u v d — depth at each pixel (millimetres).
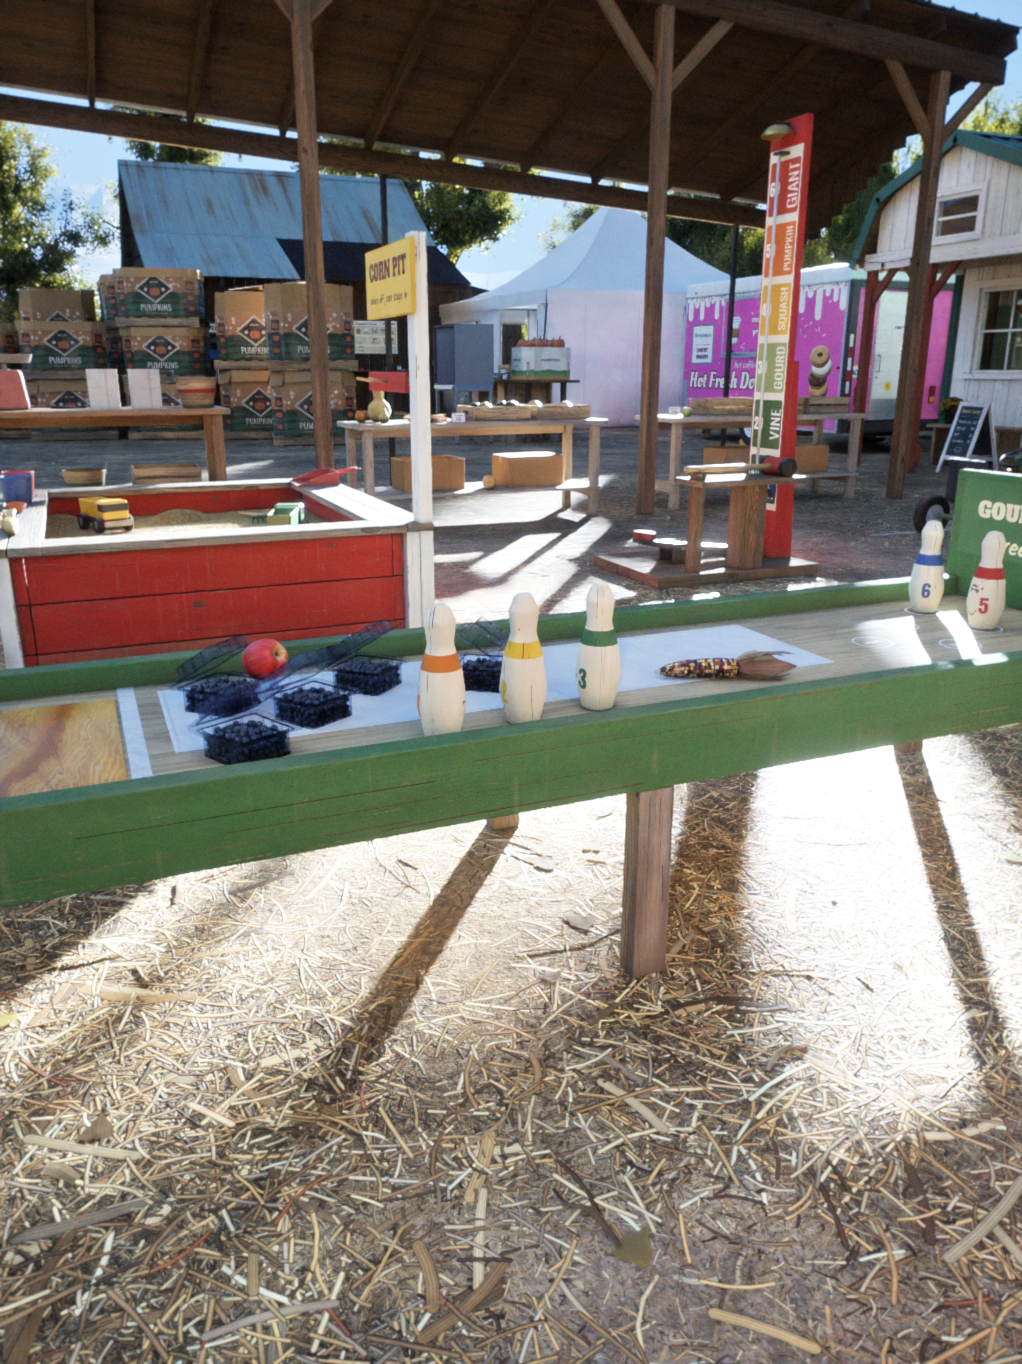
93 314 17295
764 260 5313
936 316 12909
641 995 1784
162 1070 1594
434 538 6572
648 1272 1238
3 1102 1525
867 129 9000
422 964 1877
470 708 1864
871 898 2110
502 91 8067
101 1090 1550
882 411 12967
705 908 2072
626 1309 1189
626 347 18438
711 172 9623
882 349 12704
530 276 21177
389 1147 1436
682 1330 1163
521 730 1608
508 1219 1315
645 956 1827
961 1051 1638
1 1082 1567
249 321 15127
